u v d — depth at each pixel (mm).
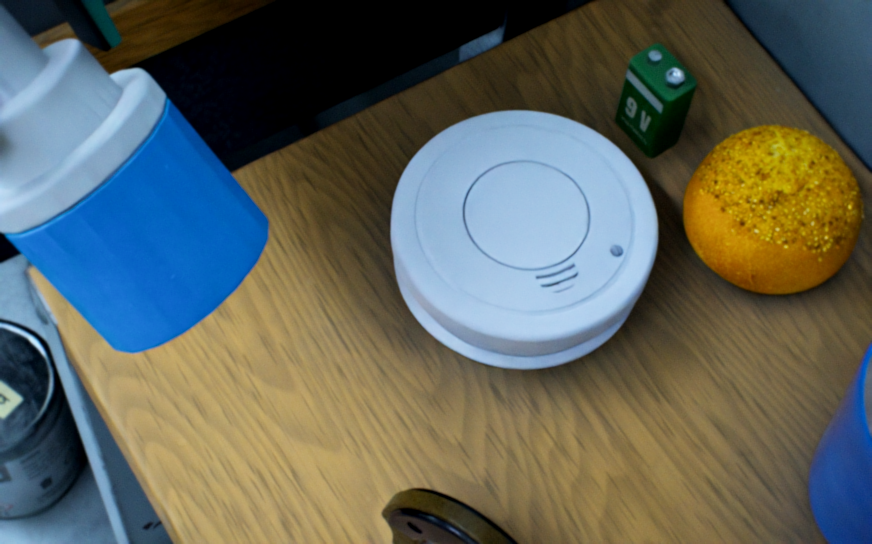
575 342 640
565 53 734
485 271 639
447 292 636
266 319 662
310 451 636
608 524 629
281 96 803
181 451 633
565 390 655
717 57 738
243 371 651
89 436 765
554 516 629
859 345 672
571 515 629
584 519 629
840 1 703
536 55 733
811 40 736
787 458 646
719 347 668
